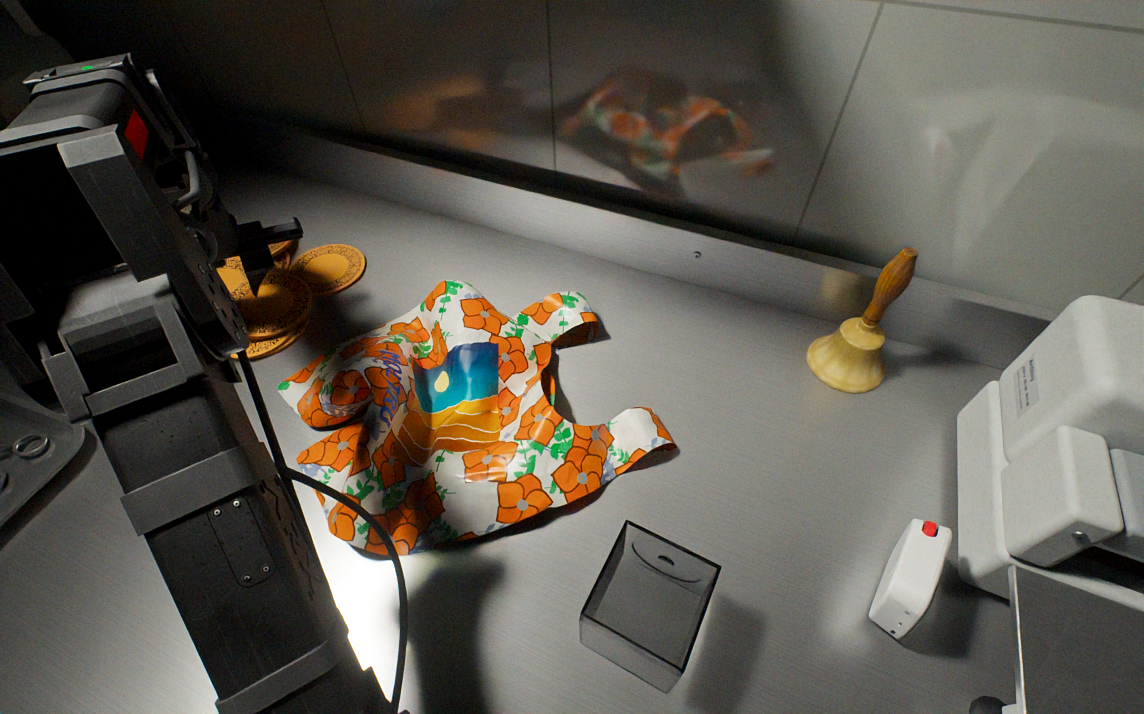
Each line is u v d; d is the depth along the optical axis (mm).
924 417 555
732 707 398
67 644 430
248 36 725
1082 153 447
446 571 462
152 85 402
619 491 507
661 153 602
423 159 733
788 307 649
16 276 254
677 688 406
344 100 738
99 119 287
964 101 454
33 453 533
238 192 828
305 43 694
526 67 593
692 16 491
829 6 445
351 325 647
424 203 781
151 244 250
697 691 404
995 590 426
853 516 489
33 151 232
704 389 581
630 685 407
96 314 250
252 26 709
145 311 256
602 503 500
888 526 483
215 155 920
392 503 489
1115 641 360
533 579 457
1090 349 373
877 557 465
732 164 577
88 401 246
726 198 609
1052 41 405
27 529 491
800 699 400
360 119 751
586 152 640
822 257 594
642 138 598
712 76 521
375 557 471
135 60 403
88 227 256
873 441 538
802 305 639
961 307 558
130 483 251
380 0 607
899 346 616
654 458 529
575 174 670
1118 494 348
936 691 402
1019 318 542
